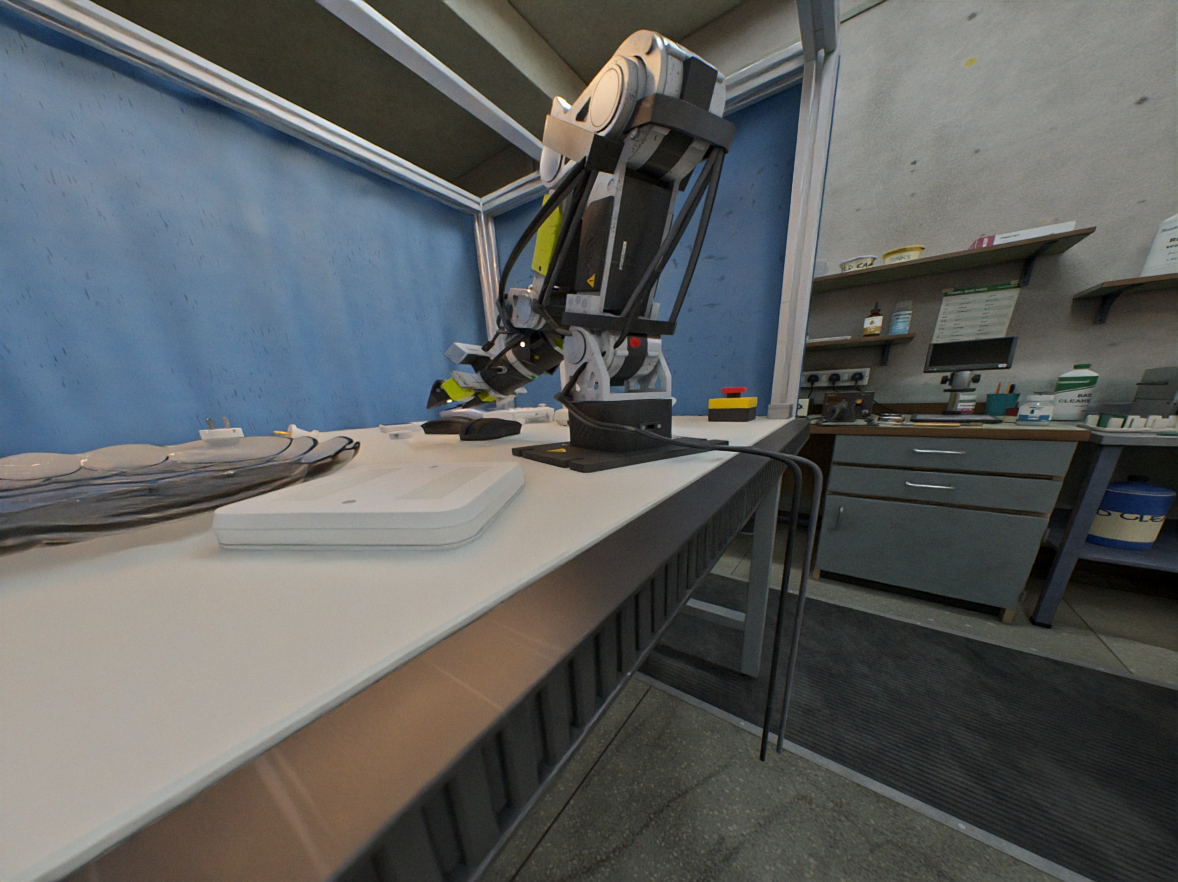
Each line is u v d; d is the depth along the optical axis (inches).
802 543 66.59
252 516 5.79
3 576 5.31
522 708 3.05
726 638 41.86
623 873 21.76
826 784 26.21
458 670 3.27
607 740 30.15
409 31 52.63
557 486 9.38
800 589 12.71
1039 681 34.37
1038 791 25.23
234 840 2.05
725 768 27.58
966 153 49.13
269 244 26.33
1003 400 50.57
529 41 60.13
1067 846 22.21
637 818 24.55
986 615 44.35
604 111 9.43
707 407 33.52
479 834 2.82
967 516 41.58
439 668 3.30
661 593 5.46
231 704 2.87
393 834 2.14
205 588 4.74
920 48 48.89
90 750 2.53
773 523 30.20
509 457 14.17
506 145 88.39
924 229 53.26
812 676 35.94
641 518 7.04
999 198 48.59
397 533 5.59
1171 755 27.27
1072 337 48.32
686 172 10.71
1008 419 42.81
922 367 57.48
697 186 10.20
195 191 23.50
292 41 61.21
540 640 3.63
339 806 2.20
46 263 19.39
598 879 21.54
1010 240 45.05
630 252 11.58
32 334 19.35
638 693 34.74
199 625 3.94
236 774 2.42
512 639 3.66
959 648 38.96
